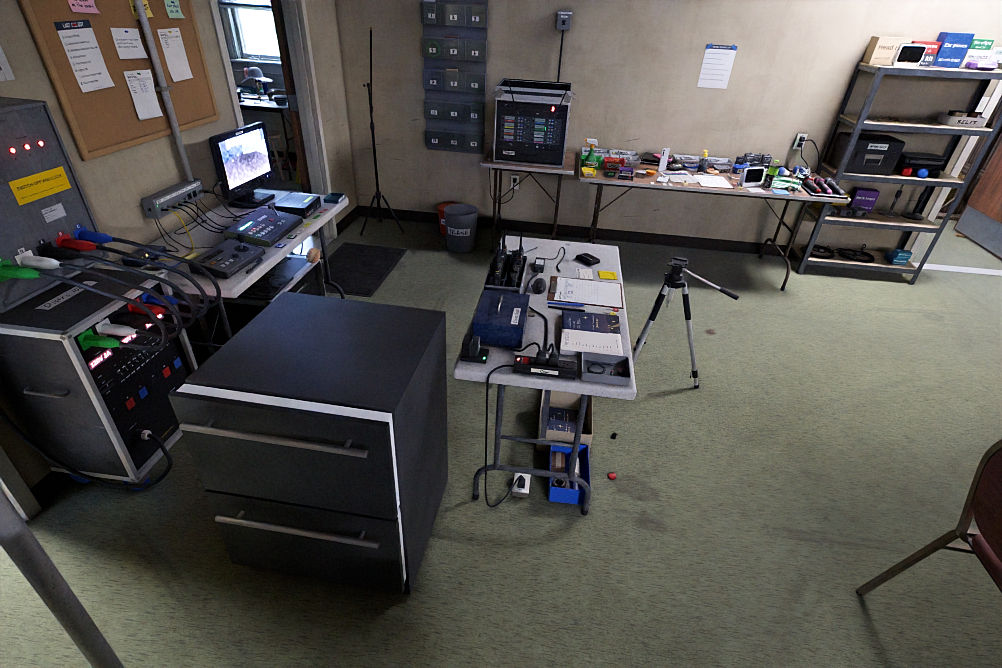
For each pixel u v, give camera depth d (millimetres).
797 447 2576
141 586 1835
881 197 4235
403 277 3904
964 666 1751
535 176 4506
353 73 4261
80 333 1778
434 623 1770
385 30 4064
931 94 3824
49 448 2020
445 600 1839
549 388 1729
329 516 1554
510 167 3888
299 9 3546
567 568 1964
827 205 3978
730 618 1838
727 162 4215
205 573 1884
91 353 1829
